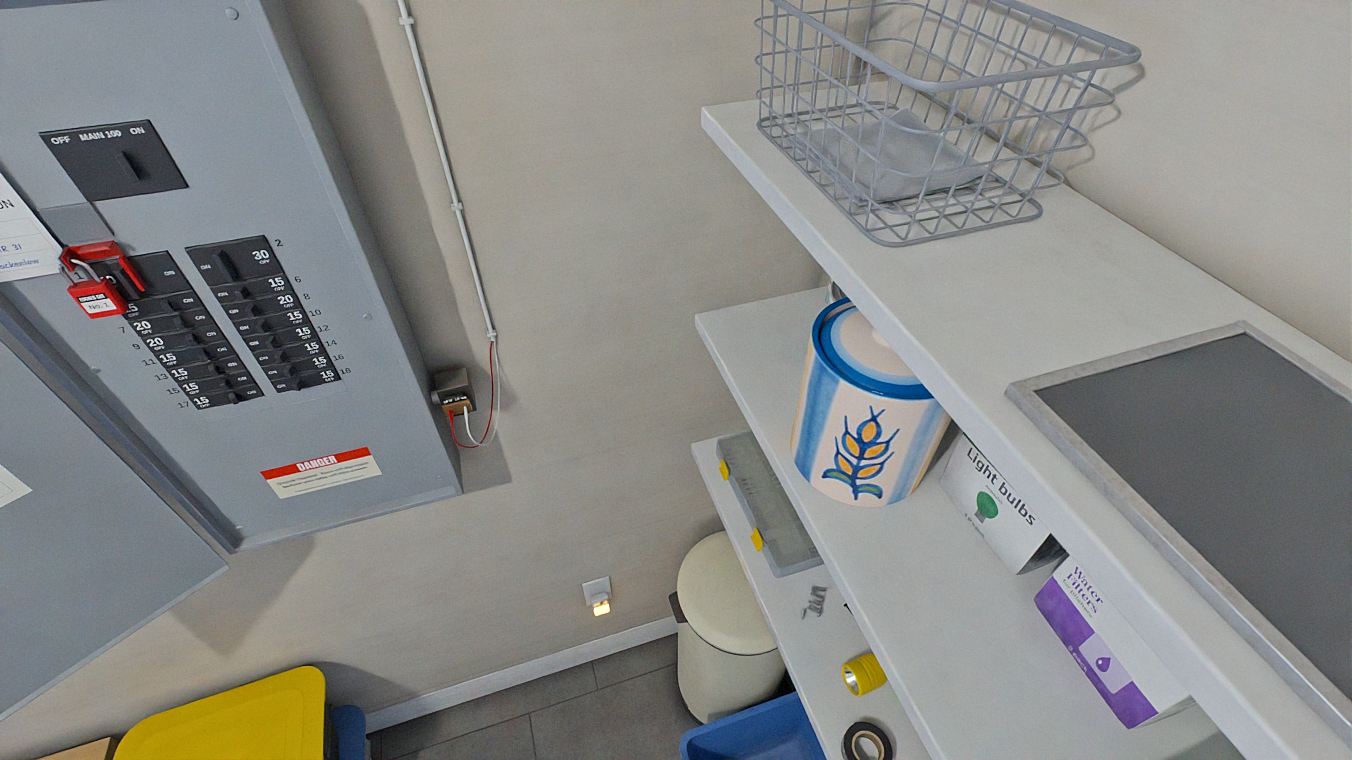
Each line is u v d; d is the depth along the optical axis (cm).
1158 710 51.4
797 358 89.6
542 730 176.1
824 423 66.1
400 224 81.2
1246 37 44.1
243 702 136.0
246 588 120.1
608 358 108.8
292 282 73.9
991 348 43.8
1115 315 46.2
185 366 76.6
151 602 91.4
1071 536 34.6
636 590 170.5
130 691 130.7
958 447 68.5
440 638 155.3
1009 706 56.6
